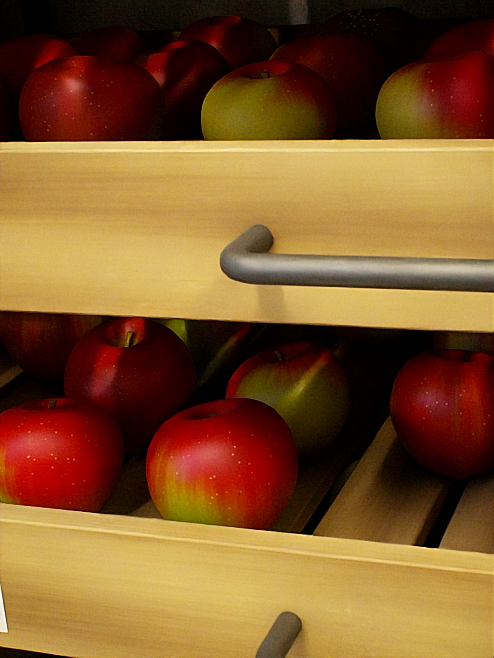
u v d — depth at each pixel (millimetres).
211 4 945
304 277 404
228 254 418
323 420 651
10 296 492
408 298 437
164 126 717
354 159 427
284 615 493
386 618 482
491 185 414
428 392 616
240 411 570
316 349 661
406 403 625
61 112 623
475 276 385
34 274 485
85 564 522
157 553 508
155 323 701
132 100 629
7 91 726
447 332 698
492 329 430
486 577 462
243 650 509
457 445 615
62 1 985
